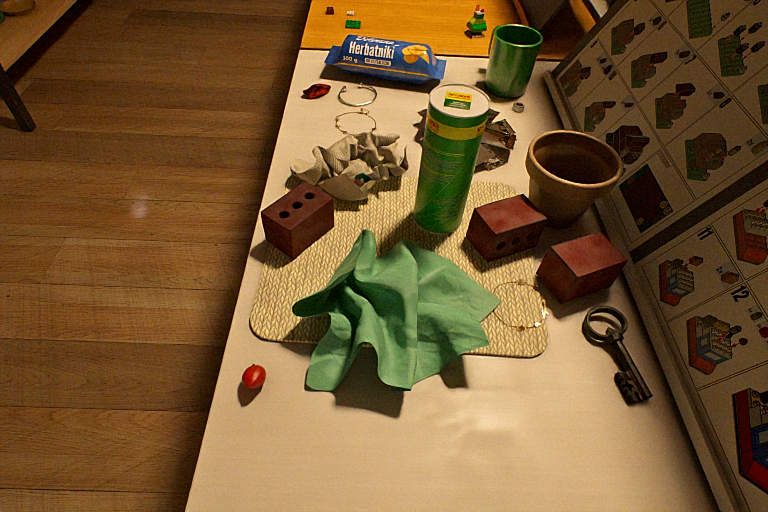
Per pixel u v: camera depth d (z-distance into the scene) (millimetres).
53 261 1517
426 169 570
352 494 429
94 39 2450
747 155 522
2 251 1535
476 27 1000
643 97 682
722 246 512
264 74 2300
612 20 800
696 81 613
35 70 2237
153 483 1111
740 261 491
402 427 470
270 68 2338
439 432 468
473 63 945
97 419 1202
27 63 2274
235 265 1538
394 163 708
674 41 667
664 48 679
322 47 962
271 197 673
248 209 1704
